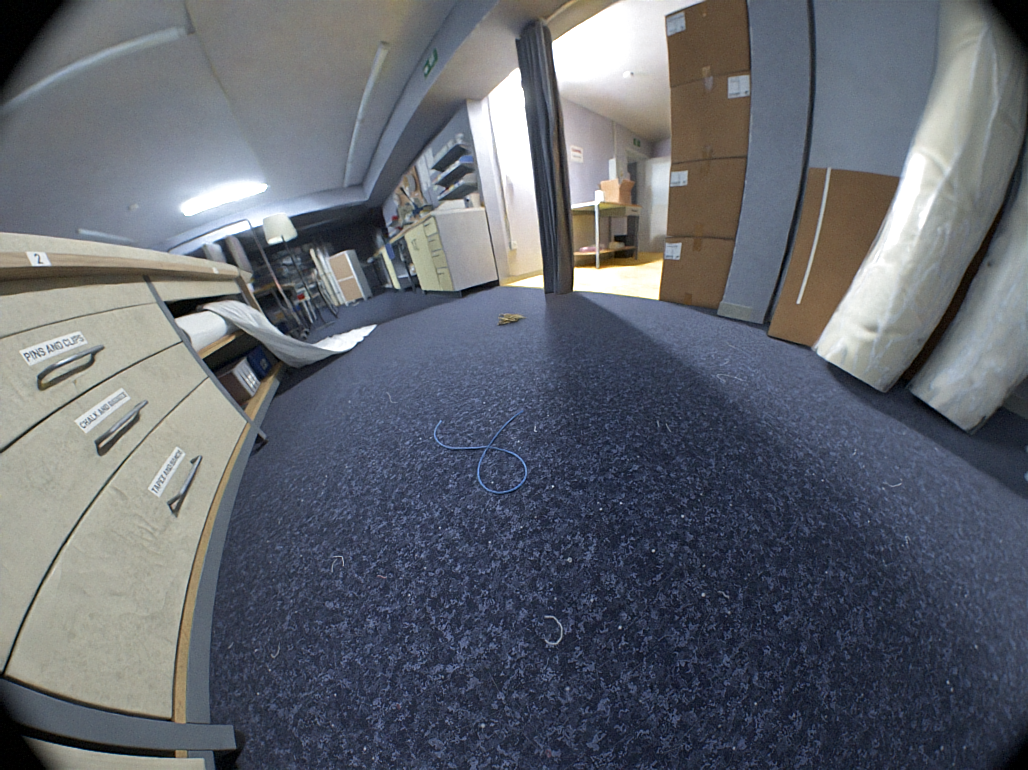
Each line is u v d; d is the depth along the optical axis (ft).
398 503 1.619
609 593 1.017
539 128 4.065
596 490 1.524
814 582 0.758
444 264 7.302
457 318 5.709
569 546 1.251
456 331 4.818
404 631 0.941
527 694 0.709
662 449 1.705
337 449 2.208
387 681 0.743
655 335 3.391
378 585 1.140
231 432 1.827
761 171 2.268
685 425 1.860
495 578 1.153
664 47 3.737
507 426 2.184
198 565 0.823
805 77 1.154
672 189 3.546
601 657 0.794
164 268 1.215
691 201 3.430
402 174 10.043
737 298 3.490
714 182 2.993
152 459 0.826
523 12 2.312
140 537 0.546
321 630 0.906
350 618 0.978
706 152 2.803
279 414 3.067
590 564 1.152
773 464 1.381
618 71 5.137
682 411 2.001
